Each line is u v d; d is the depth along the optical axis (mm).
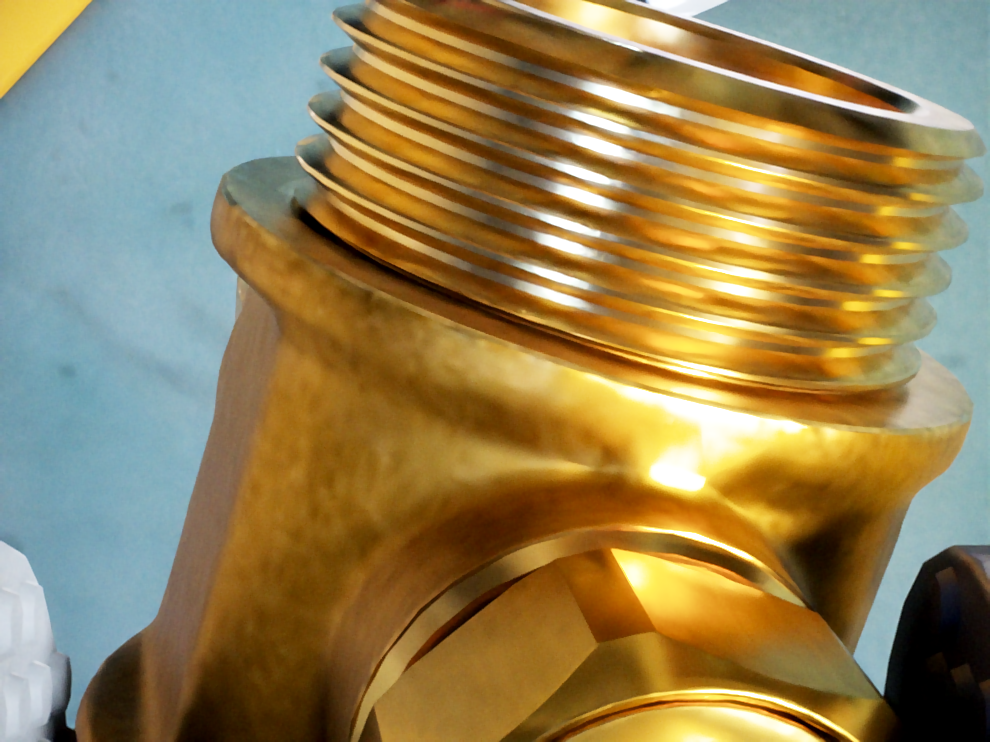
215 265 340
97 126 347
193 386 347
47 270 359
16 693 89
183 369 347
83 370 359
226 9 329
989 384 276
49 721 98
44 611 94
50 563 371
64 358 361
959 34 269
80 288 356
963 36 269
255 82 329
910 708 96
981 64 269
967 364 277
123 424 356
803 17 280
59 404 363
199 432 348
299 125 326
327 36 320
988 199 271
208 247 340
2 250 364
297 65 324
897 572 287
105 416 358
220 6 330
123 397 355
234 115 332
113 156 347
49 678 95
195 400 347
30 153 356
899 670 95
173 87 338
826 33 279
